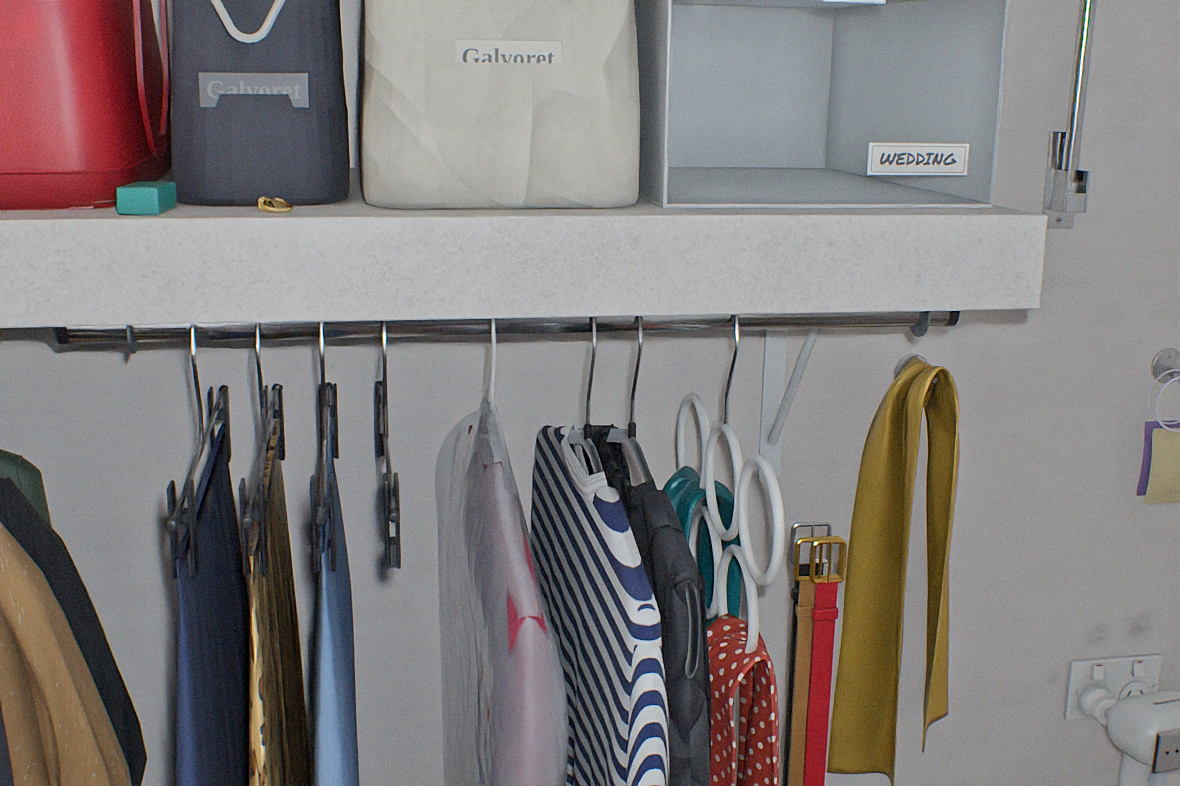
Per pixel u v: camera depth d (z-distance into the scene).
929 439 1.350
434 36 0.846
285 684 0.975
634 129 0.893
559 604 1.099
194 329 0.930
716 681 1.002
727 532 1.029
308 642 1.328
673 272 0.862
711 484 1.088
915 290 0.894
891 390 1.339
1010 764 1.515
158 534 1.275
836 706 1.431
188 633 0.835
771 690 0.975
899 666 1.353
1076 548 1.460
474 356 1.287
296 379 1.262
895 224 0.880
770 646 1.422
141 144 0.934
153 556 1.279
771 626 1.416
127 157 0.872
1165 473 1.411
